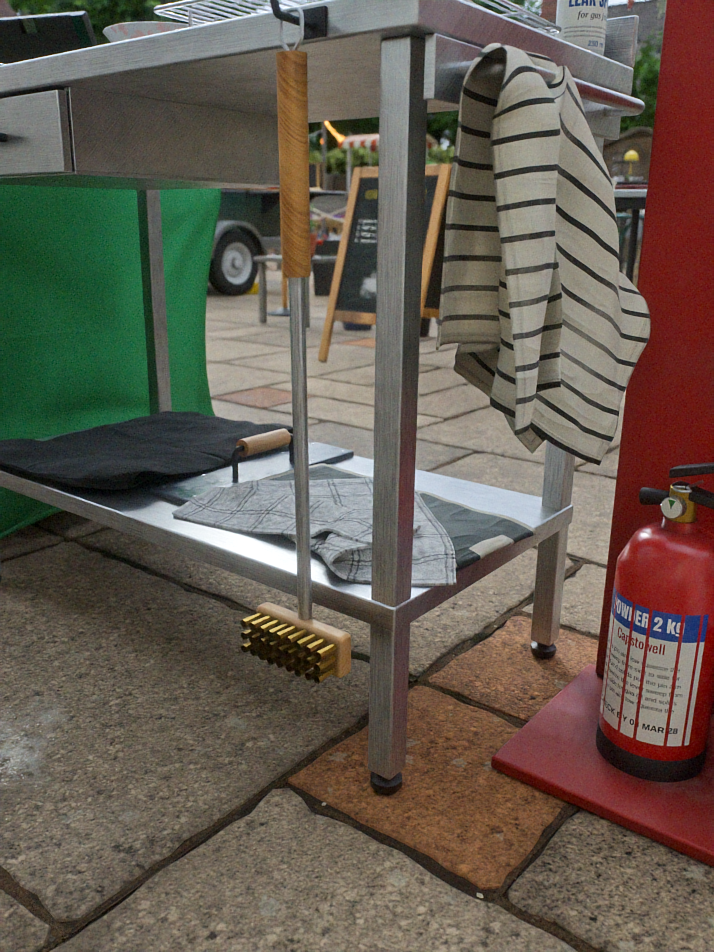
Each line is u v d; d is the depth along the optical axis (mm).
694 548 925
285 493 1210
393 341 829
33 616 1427
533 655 1318
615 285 904
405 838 923
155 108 1157
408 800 984
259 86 1040
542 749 1049
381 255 815
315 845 910
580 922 811
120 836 920
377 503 890
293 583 997
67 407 1742
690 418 1056
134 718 1139
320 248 7476
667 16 967
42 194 1577
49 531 1826
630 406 1102
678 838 899
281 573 1007
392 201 793
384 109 776
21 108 1098
